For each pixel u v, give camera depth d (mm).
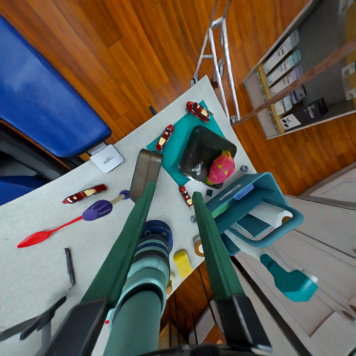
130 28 933
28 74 269
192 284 1356
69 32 879
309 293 231
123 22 923
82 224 356
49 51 870
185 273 419
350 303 773
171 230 415
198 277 1363
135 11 933
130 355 160
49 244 348
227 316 60
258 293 1287
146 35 955
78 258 368
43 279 359
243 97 1182
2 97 265
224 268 67
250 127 1246
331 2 894
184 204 418
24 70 268
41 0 854
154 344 177
